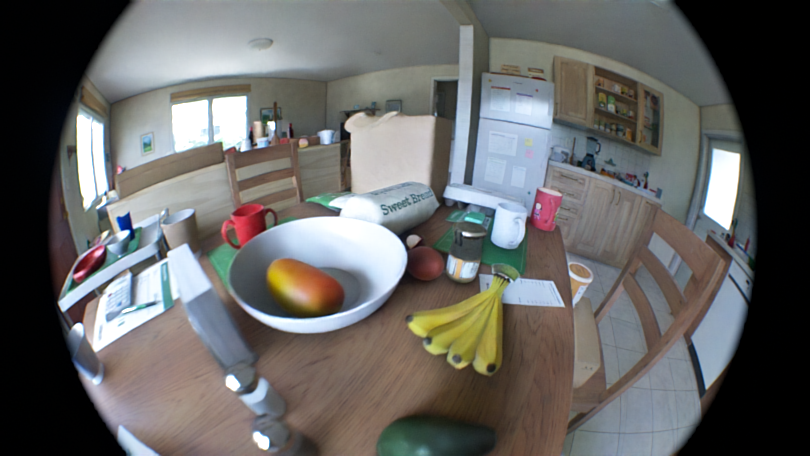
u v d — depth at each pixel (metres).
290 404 0.174
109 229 0.921
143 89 1.281
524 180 1.920
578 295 0.495
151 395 0.088
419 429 0.125
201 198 0.809
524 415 0.165
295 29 1.785
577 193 1.742
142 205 0.511
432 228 0.613
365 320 0.310
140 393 0.075
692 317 0.134
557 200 0.593
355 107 4.803
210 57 1.693
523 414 0.167
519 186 1.966
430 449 0.108
